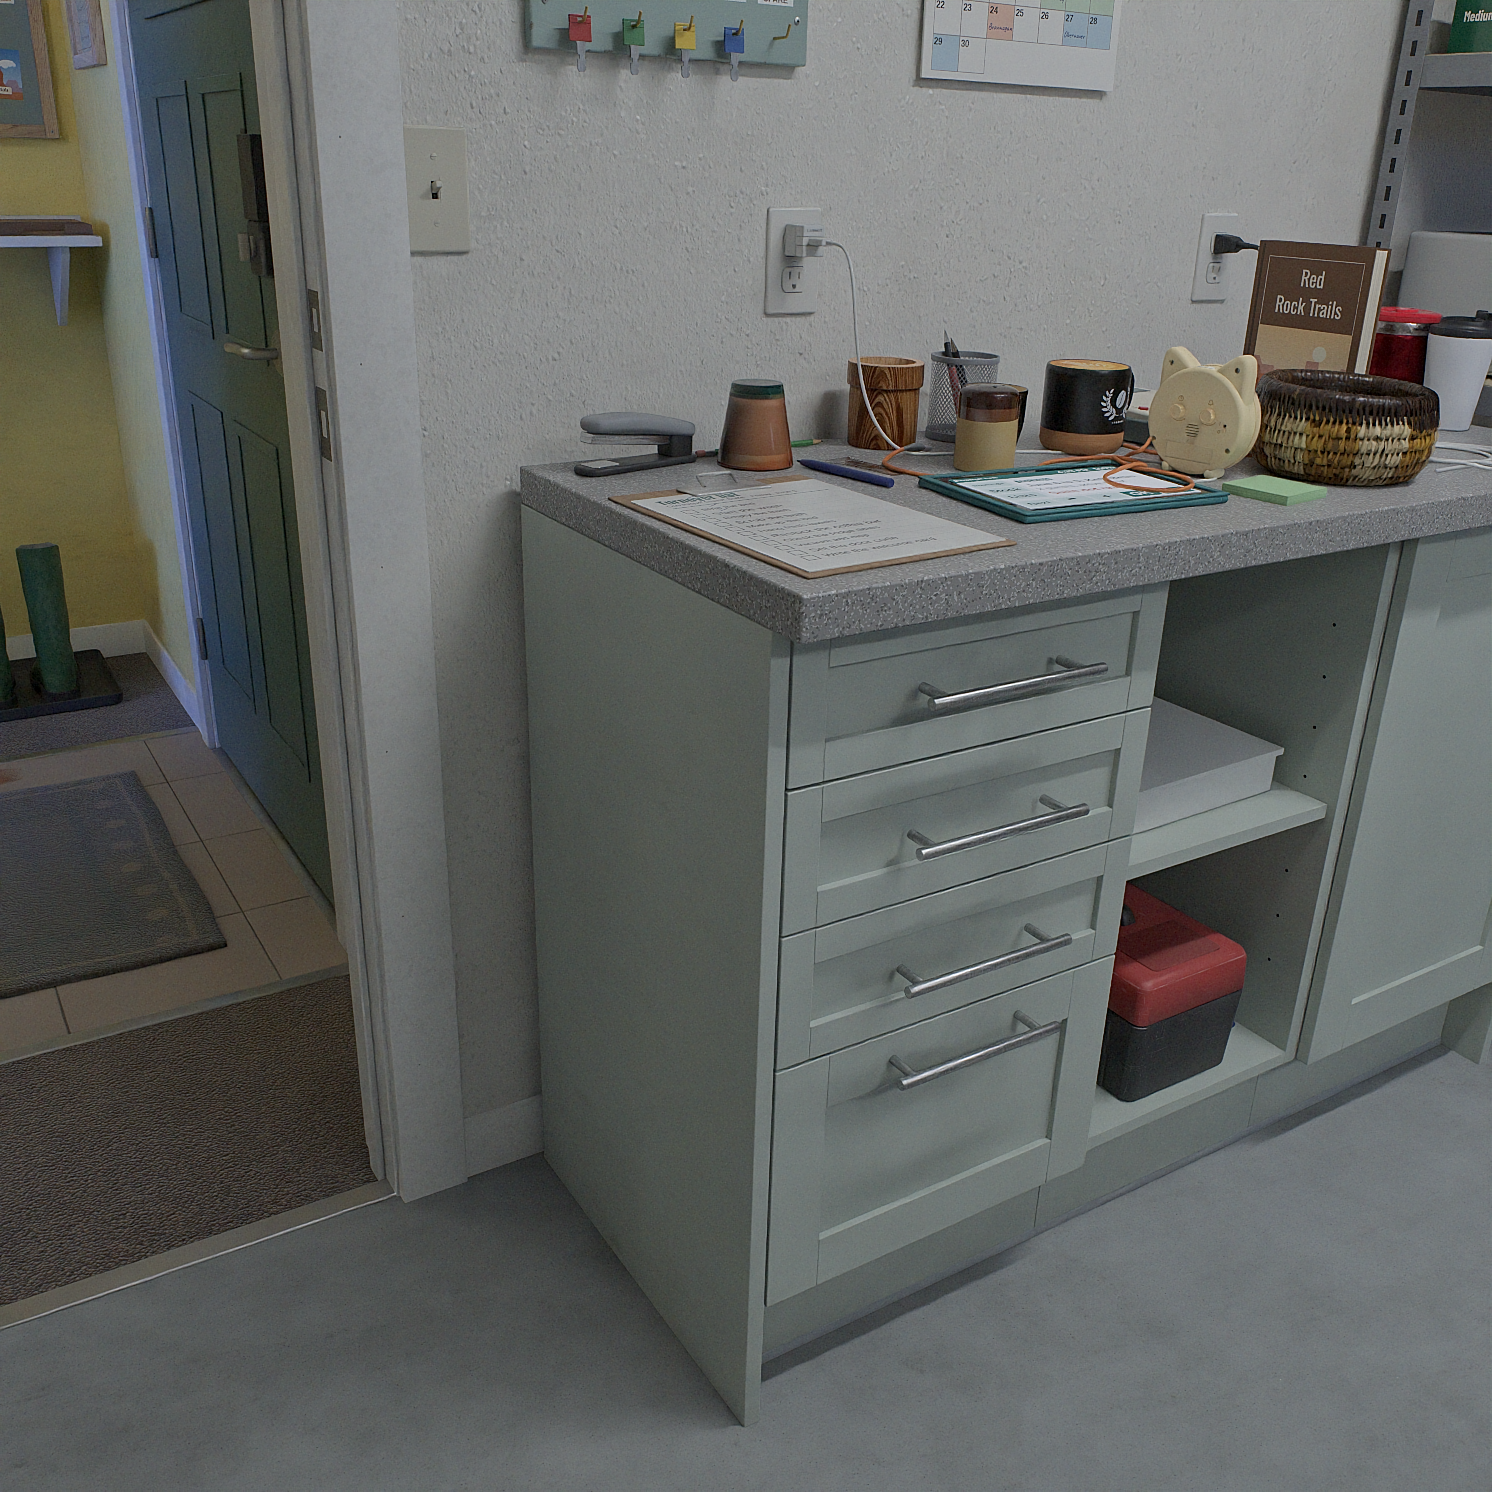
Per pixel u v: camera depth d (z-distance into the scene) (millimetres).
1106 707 1372
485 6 1341
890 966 1346
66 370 3316
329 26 1261
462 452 1481
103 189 3008
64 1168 1796
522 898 1715
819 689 1172
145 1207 1735
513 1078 1802
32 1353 1519
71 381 3330
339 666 1531
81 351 3319
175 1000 2157
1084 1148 1614
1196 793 1641
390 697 1515
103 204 3040
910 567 1164
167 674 3392
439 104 1350
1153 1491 1401
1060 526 1313
